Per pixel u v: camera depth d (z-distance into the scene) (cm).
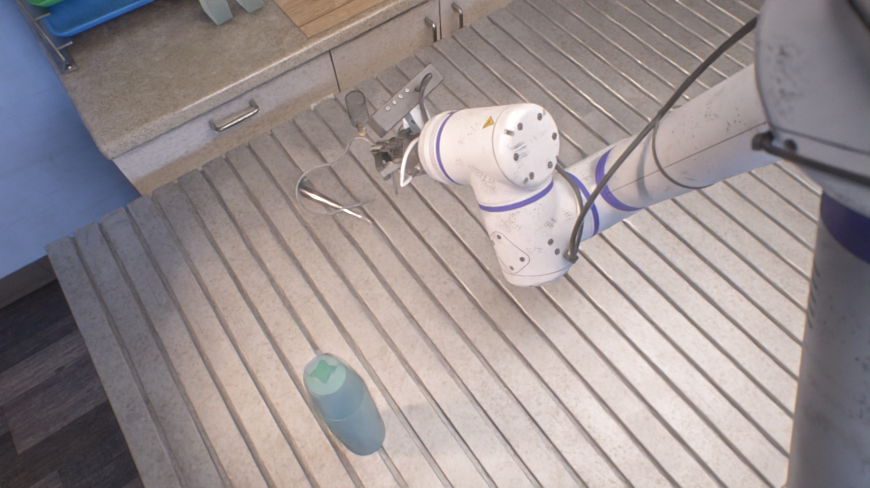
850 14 19.6
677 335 94.2
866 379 28.3
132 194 197.5
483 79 126.1
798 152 23.9
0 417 177.3
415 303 99.4
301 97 132.0
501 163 65.8
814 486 36.2
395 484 84.8
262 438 89.1
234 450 88.4
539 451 86.1
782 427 86.3
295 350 96.2
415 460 86.3
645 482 83.3
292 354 95.8
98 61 121.4
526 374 92.1
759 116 46.0
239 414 91.2
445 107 122.4
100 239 109.5
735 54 126.0
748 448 85.0
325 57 128.2
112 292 103.5
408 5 129.3
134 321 100.4
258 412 91.2
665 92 121.4
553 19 134.8
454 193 111.3
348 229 107.9
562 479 84.0
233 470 86.9
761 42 23.1
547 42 132.1
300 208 110.9
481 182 70.4
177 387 94.3
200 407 92.1
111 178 188.2
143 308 102.9
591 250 103.1
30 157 167.5
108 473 167.2
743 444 85.3
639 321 95.8
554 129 69.2
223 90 116.1
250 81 118.1
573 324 97.1
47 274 199.3
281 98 128.8
